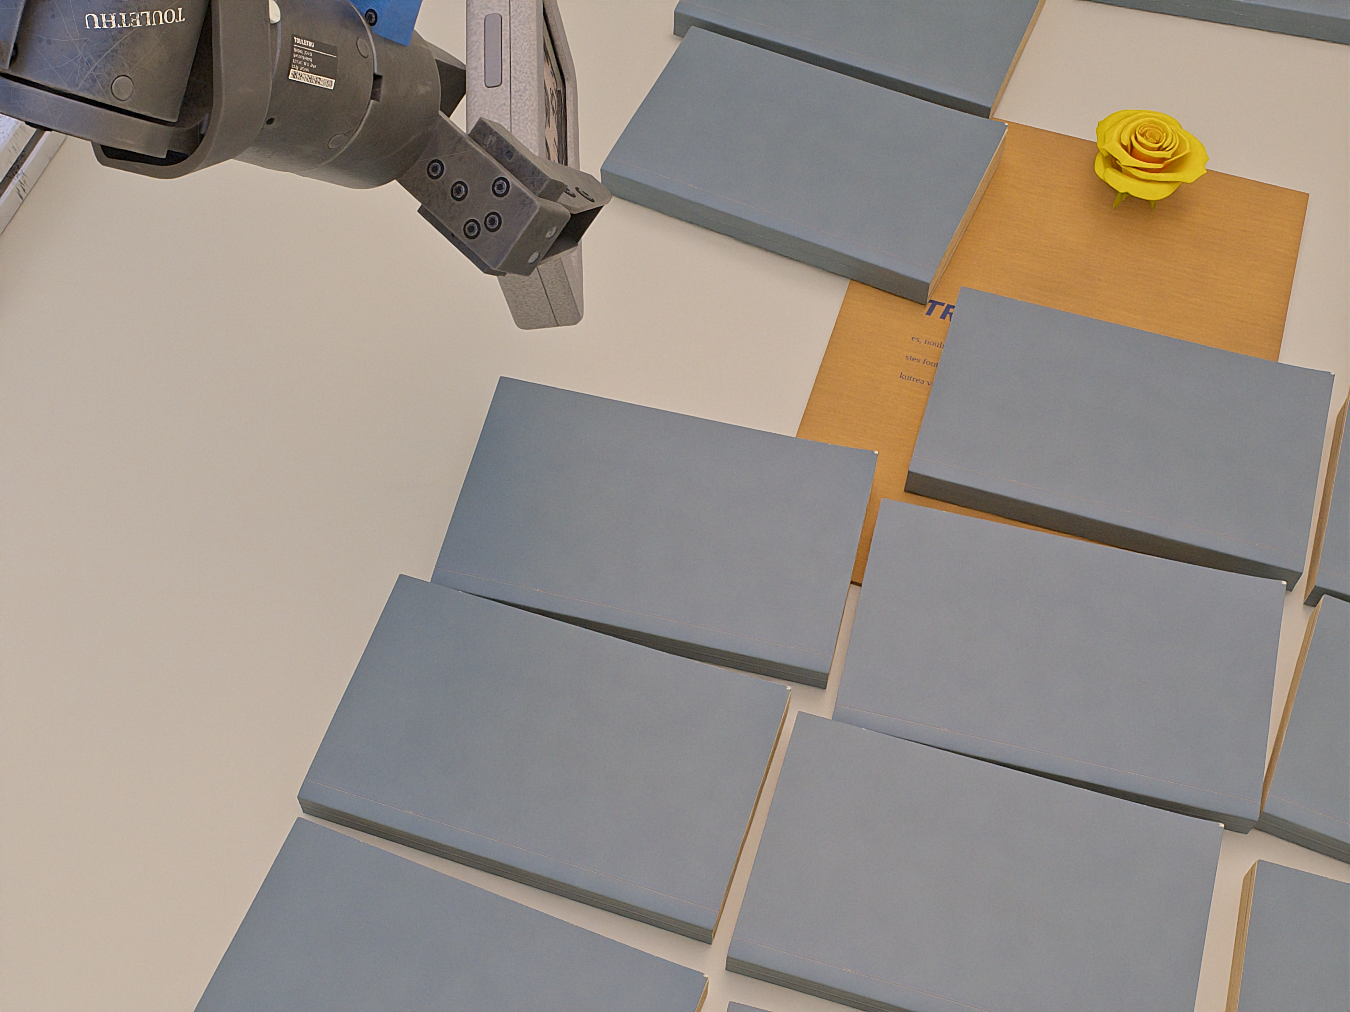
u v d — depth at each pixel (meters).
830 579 0.815
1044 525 0.851
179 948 0.748
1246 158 0.981
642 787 0.765
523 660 0.795
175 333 0.911
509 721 0.780
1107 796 0.765
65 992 0.738
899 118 0.959
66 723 0.800
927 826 0.758
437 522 0.856
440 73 0.686
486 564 0.820
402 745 0.774
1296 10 1.013
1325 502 0.856
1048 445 0.854
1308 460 0.850
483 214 0.592
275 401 0.890
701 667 0.794
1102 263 0.937
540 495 0.836
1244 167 0.977
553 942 0.730
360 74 0.559
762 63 0.981
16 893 0.760
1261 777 0.771
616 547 0.824
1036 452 0.852
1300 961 0.730
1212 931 0.758
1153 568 0.816
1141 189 0.923
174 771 0.789
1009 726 0.782
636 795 0.764
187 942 0.750
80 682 0.810
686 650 0.812
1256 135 0.989
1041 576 0.815
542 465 0.844
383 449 0.876
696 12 1.001
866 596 0.811
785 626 0.805
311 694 0.809
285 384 0.895
